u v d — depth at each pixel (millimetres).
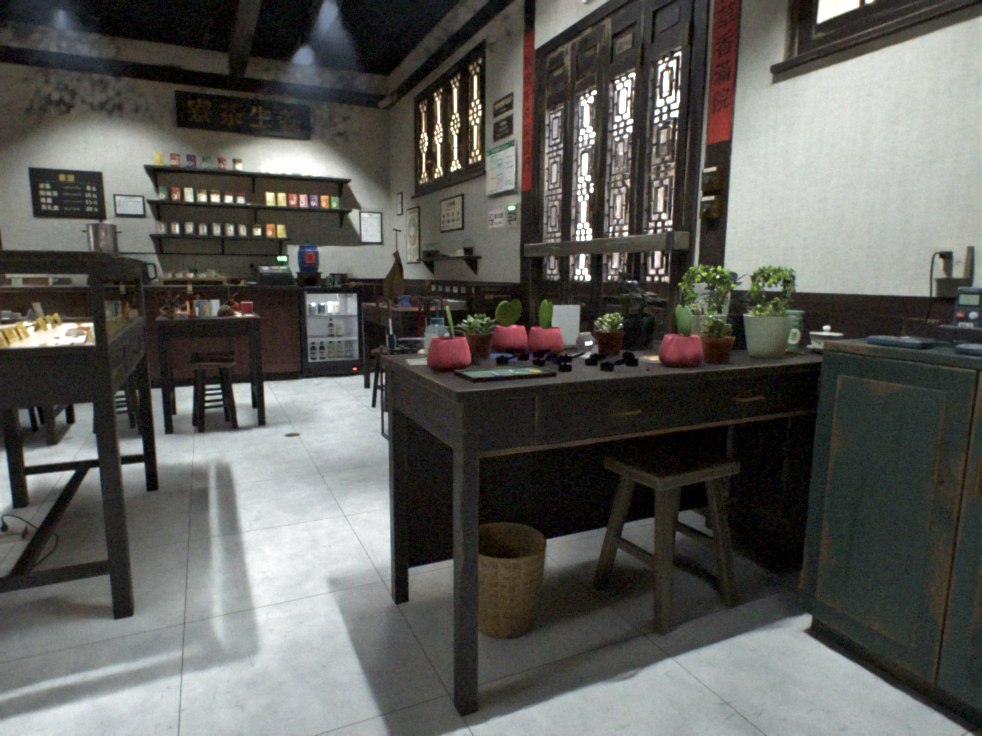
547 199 3571
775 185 2142
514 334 1809
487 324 1690
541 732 1348
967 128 1600
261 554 2191
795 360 1721
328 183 6137
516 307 1852
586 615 1810
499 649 1644
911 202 1737
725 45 2297
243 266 5905
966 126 1602
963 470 1321
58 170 5171
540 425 1369
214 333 3838
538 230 3656
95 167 5293
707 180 2356
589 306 3165
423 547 1897
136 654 1615
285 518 2512
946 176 1652
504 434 1335
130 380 3727
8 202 5074
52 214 5198
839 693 1478
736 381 1612
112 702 1434
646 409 1494
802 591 1706
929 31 1668
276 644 1661
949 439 1341
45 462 3231
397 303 5050
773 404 1686
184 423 4078
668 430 1538
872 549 1513
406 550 1849
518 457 1997
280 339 5612
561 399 1383
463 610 1350
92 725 1361
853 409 1535
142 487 2864
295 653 1622
